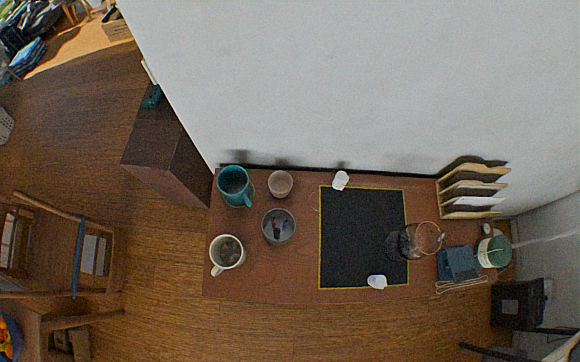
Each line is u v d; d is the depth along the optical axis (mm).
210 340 1171
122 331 1150
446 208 674
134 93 1757
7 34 1606
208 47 323
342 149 617
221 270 599
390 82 371
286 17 273
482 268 610
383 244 645
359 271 621
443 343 1131
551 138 404
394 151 605
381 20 259
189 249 1349
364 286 606
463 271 541
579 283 629
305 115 488
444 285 599
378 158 651
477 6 192
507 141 473
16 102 1853
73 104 1754
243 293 602
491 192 617
